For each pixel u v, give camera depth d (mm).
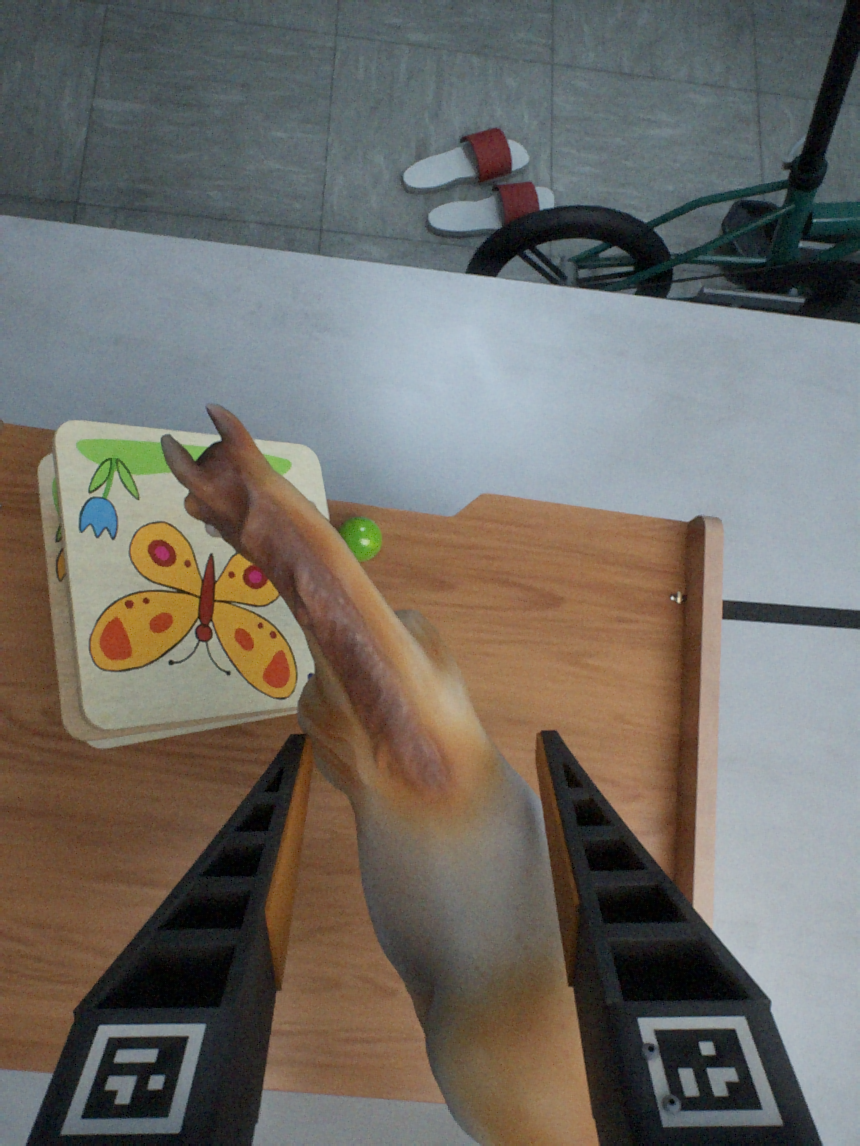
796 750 772
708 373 846
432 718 194
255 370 790
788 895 743
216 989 154
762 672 785
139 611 305
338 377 798
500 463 799
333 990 351
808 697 785
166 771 362
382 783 194
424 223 1708
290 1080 342
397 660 189
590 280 1493
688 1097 122
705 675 379
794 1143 116
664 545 412
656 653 399
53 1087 125
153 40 1725
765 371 855
